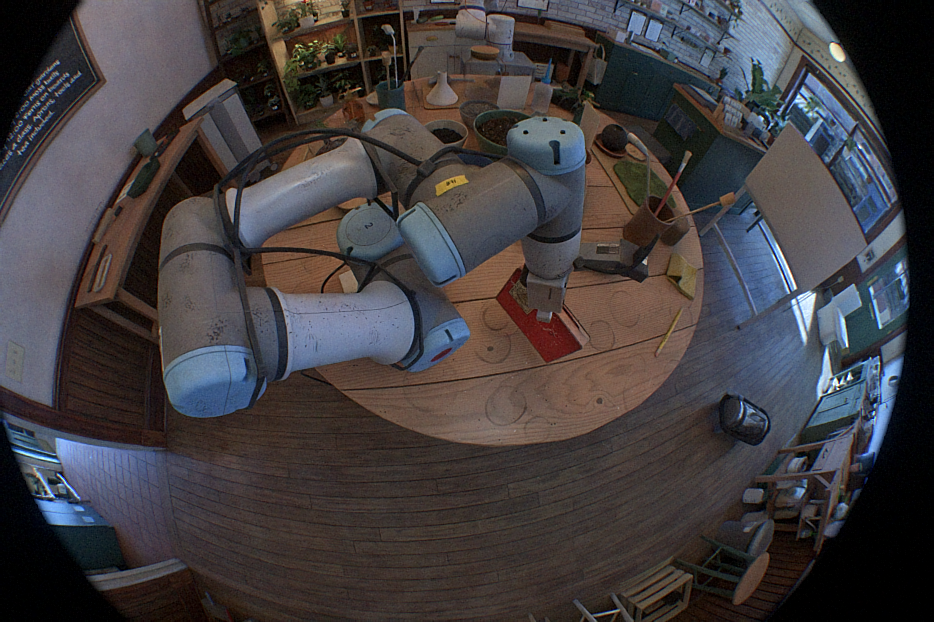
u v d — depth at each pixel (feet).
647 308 1.757
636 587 2.264
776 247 5.936
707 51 5.382
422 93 2.958
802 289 2.539
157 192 2.807
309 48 6.056
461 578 2.858
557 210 0.683
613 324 1.709
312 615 2.200
